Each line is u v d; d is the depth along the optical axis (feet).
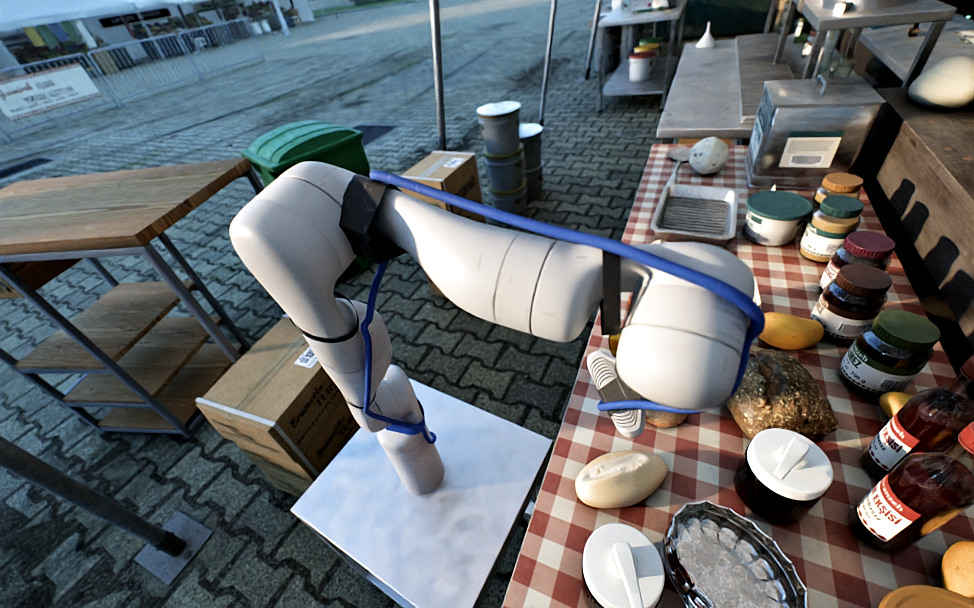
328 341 1.377
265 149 6.917
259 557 4.350
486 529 2.576
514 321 0.904
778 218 3.110
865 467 1.924
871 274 2.298
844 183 3.059
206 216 11.788
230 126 20.277
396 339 6.648
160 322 6.503
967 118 3.263
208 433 5.721
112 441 5.860
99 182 4.596
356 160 7.344
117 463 5.552
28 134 26.867
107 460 5.615
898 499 1.504
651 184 4.398
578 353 5.876
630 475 1.919
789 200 3.262
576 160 11.122
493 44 28.086
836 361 2.406
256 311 7.822
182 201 3.741
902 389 2.111
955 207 2.604
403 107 18.260
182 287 3.709
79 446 5.867
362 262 8.266
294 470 4.077
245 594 4.090
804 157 3.725
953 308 2.463
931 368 2.285
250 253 1.013
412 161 12.853
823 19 4.051
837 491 1.881
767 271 3.086
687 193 3.984
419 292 7.539
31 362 4.970
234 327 6.511
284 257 0.998
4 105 25.251
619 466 1.987
